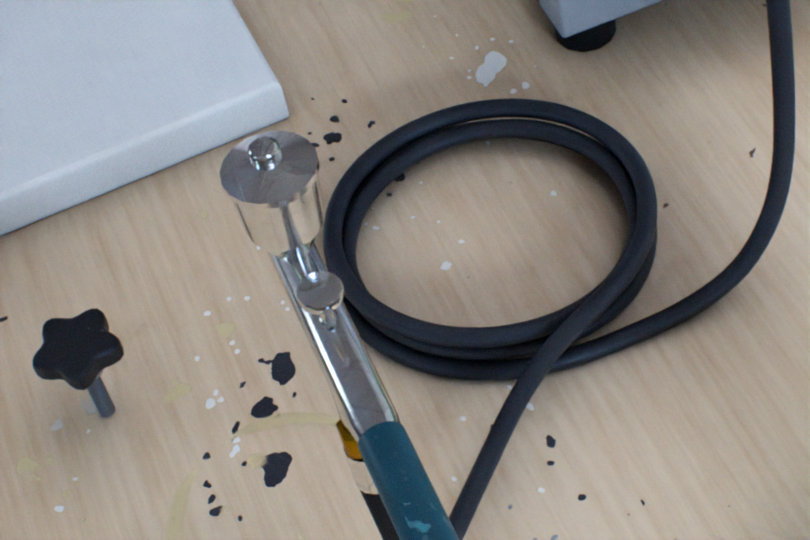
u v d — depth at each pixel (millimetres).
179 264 669
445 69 714
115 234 684
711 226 642
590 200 659
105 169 689
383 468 428
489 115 675
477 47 719
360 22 739
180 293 660
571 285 635
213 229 678
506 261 646
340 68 723
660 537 565
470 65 713
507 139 684
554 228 653
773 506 566
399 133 672
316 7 749
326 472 600
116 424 626
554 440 594
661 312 612
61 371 594
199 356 640
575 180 666
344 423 476
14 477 618
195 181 695
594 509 575
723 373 601
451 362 613
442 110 676
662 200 653
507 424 580
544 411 602
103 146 686
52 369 595
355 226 653
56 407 635
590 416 598
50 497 611
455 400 611
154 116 693
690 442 586
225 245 672
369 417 438
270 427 615
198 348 642
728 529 563
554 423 599
